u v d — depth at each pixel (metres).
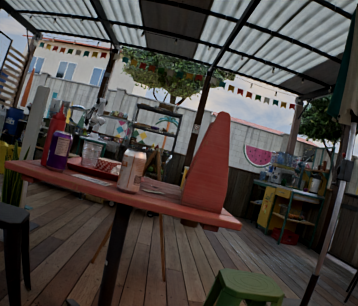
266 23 3.473
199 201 0.848
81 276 1.618
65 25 5.183
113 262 1.051
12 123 5.117
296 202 4.665
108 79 5.701
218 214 0.837
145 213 4.078
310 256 3.600
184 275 2.125
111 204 3.853
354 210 3.389
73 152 5.663
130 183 0.786
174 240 3.070
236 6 3.229
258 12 3.257
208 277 2.194
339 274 2.874
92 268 1.791
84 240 2.278
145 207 0.744
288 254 3.511
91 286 1.533
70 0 3.946
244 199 5.967
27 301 1.118
